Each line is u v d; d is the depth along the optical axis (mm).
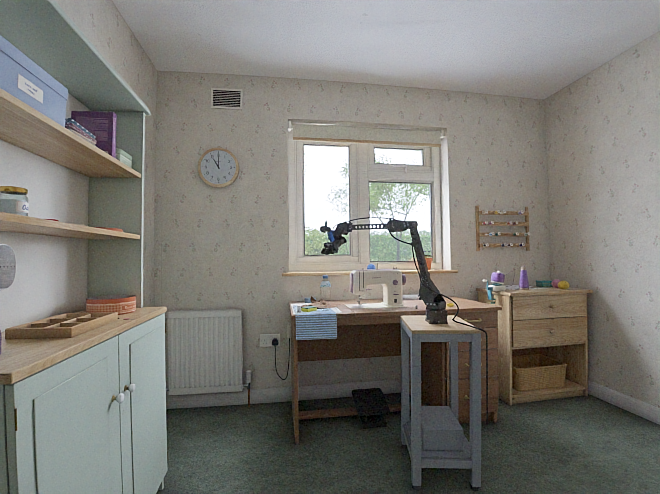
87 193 1415
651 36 1919
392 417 2117
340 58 2224
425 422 1559
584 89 2406
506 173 2722
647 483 1392
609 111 2218
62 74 1140
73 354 798
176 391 2183
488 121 2710
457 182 2650
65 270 1261
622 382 2139
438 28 1921
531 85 2569
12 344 806
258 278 2387
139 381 1184
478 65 2303
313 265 2587
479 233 2631
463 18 1834
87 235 1179
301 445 1806
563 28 1894
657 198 1927
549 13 1775
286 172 2440
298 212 2601
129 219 1447
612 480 1430
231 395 2320
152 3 1686
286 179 2438
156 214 2290
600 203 2305
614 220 2203
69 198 1288
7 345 796
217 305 2338
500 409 2188
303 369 2419
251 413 2191
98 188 1430
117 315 1147
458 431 1483
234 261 2364
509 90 2655
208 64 2264
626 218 2120
